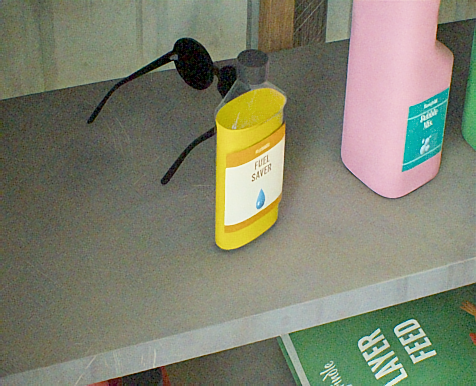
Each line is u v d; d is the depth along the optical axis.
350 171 1.156
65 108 1.234
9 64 1.289
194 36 1.364
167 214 1.088
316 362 1.440
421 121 1.082
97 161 1.155
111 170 1.144
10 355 0.928
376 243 1.063
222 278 1.016
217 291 1.001
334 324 1.464
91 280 1.007
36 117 1.218
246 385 1.489
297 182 1.138
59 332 0.952
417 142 1.093
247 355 1.534
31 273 1.012
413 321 1.419
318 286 1.011
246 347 1.546
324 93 1.277
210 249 1.048
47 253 1.035
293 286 1.010
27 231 1.060
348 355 1.414
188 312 0.978
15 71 1.296
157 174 1.141
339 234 1.072
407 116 1.067
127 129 1.205
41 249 1.039
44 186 1.118
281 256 1.043
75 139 1.186
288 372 1.510
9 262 1.023
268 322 0.988
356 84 1.099
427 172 1.129
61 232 1.061
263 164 1.016
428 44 1.039
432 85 1.071
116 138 1.190
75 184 1.122
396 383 1.349
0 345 0.937
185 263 1.031
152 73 1.300
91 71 1.334
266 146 1.009
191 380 1.493
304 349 1.468
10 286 0.997
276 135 1.016
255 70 0.964
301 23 1.412
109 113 1.229
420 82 1.056
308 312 1.001
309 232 1.073
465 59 1.353
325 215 1.095
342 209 1.104
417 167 1.113
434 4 1.019
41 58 1.316
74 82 1.333
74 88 1.268
